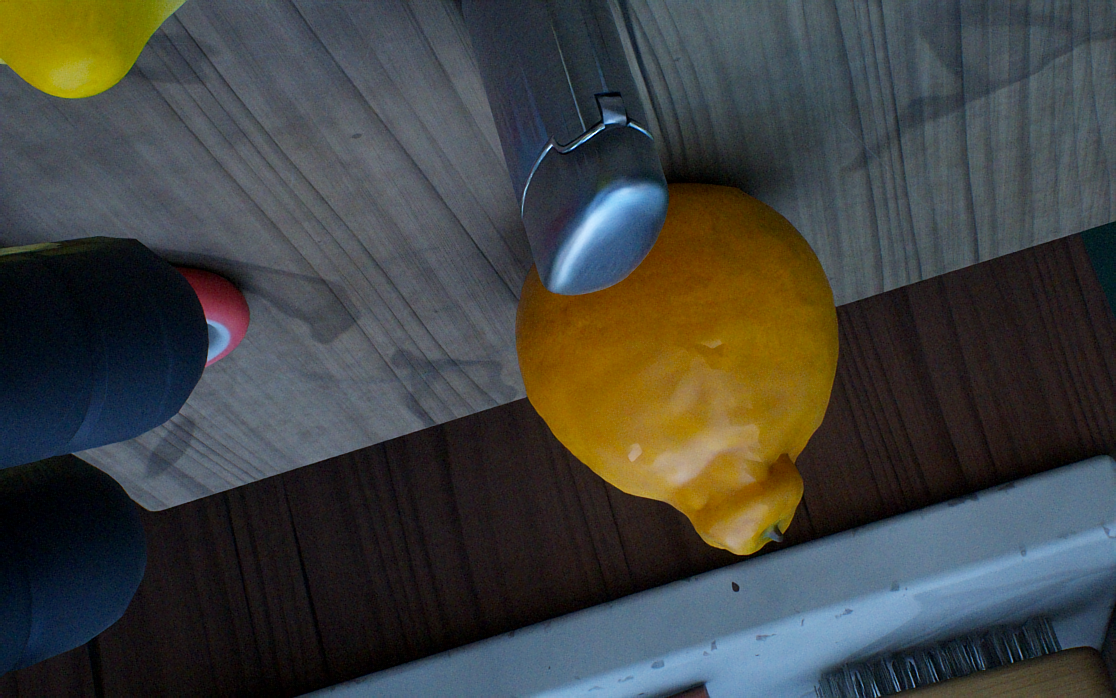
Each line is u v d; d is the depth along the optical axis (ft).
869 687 2.225
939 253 1.769
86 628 0.477
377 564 2.172
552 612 2.121
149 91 1.221
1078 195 1.730
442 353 1.691
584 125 1.064
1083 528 2.007
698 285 1.396
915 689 2.196
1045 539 2.010
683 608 2.048
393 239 1.479
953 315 2.155
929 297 2.167
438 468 2.197
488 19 1.142
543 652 2.058
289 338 1.588
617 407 1.416
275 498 2.218
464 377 1.751
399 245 1.490
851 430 2.132
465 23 1.248
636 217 1.067
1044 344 2.128
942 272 1.811
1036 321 2.138
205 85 1.231
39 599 0.462
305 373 1.657
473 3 1.164
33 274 0.421
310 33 1.208
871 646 2.188
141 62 1.192
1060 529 2.010
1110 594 2.249
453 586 2.149
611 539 2.137
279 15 1.183
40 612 0.463
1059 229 1.789
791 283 1.425
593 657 2.047
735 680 2.171
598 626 2.057
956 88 1.489
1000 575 2.038
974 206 1.695
